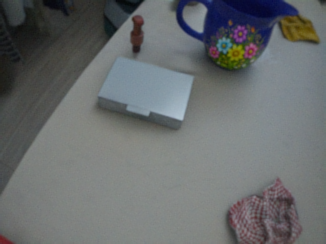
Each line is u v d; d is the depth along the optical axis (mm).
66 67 1432
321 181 327
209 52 380
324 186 324
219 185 315
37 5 1173
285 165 335
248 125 360
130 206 294
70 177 303
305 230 292
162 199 301
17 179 293
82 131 333
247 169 328
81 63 1454
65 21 1626
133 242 274
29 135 1214
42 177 298
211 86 386
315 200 313
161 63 399
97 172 309
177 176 316
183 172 319
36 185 293
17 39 1523
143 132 340
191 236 283
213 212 298
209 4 337
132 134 338
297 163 338
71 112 345
